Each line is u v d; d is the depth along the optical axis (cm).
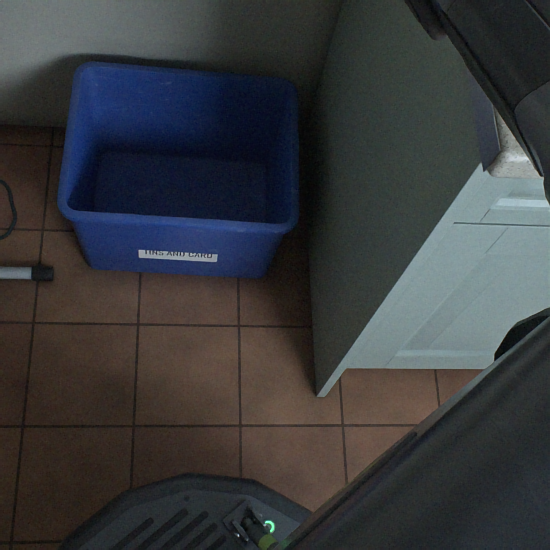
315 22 140.0
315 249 154.7
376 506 16.1
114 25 138.9
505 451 16.3
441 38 50.6
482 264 99.2
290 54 147.8
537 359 17.9
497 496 15.8
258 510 115.9
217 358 150.7
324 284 144.7
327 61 147.2
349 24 129.0
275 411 148.0
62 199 130.6
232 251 145.5
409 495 16.0
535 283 104.1
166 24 139.1
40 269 150.5
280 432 146.5
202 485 116.3
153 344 150.1
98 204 160.5
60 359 146.4
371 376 153.6
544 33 37.1
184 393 147.0
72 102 138.7
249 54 147.4
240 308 155.6
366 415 150.2
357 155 121.1
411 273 95.9
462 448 16.5
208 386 148.2
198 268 153.7
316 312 151.9
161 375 147.8
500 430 16.6
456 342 126.4
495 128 68.8
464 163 76.3
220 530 113.9
